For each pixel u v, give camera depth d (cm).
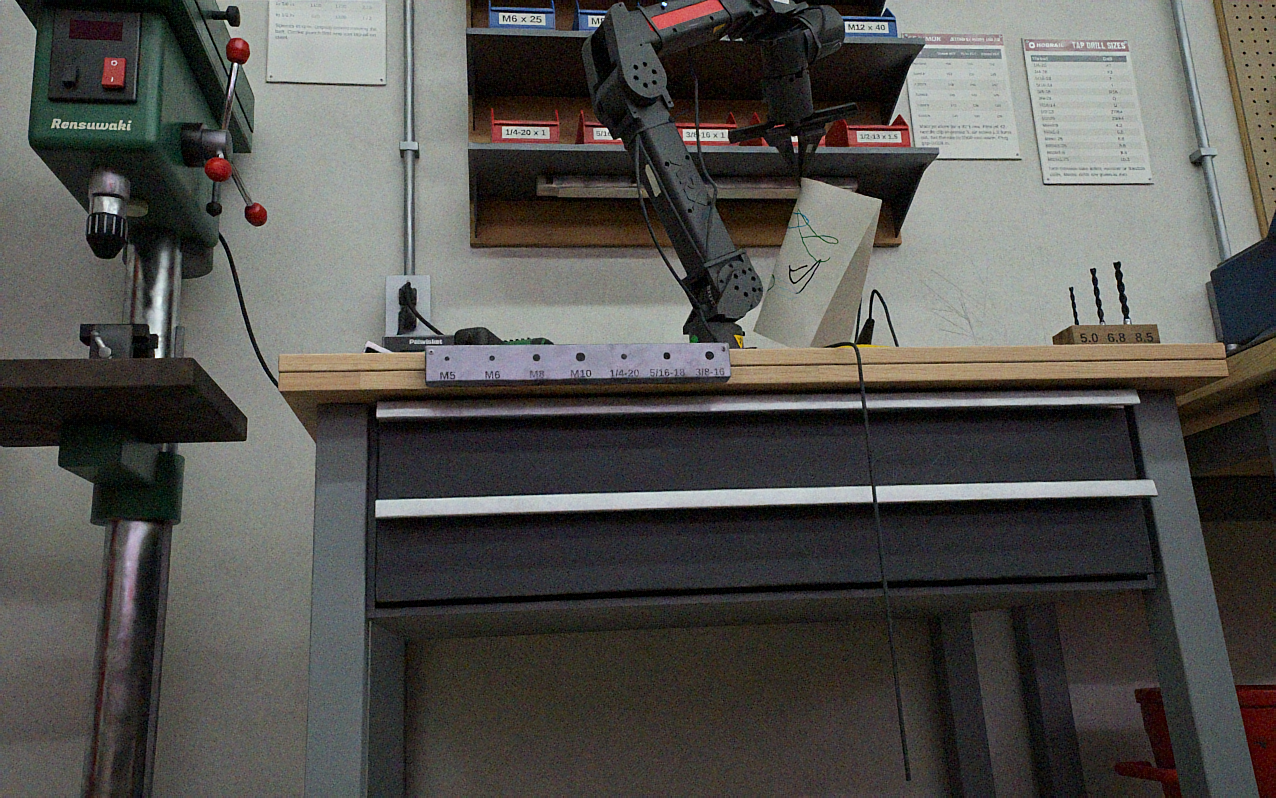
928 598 120.6
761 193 183.8
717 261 123.5
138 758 140.9
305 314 179.4
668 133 126.1
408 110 188.1
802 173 146.8
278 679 163.9
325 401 109.5
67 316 174.7
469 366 105.4
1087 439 119.1
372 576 108.1
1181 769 114.6
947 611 153.7
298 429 174.2
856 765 170.7
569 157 173.1
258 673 163.8
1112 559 115.7
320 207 184.7
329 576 105.7
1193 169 207.4
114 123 136.4
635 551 109.9
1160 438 120.1
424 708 165.2
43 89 136.4
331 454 108.8
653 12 129.8
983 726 168.1
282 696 163.3
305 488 171.8
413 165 185.9
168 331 155.8
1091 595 127.2
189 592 165.7
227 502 169.9
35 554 164.7
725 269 124.0
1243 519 184.2
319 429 109.3
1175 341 197.3
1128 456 119.1
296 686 163.9
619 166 177.0
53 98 135.7
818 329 151.1
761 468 113.8
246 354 176.4
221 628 164.9
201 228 160.1
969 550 114.1
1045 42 210.6
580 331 184.3
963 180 201.1
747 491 110.2
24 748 157.7
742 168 180.0
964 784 165.5
